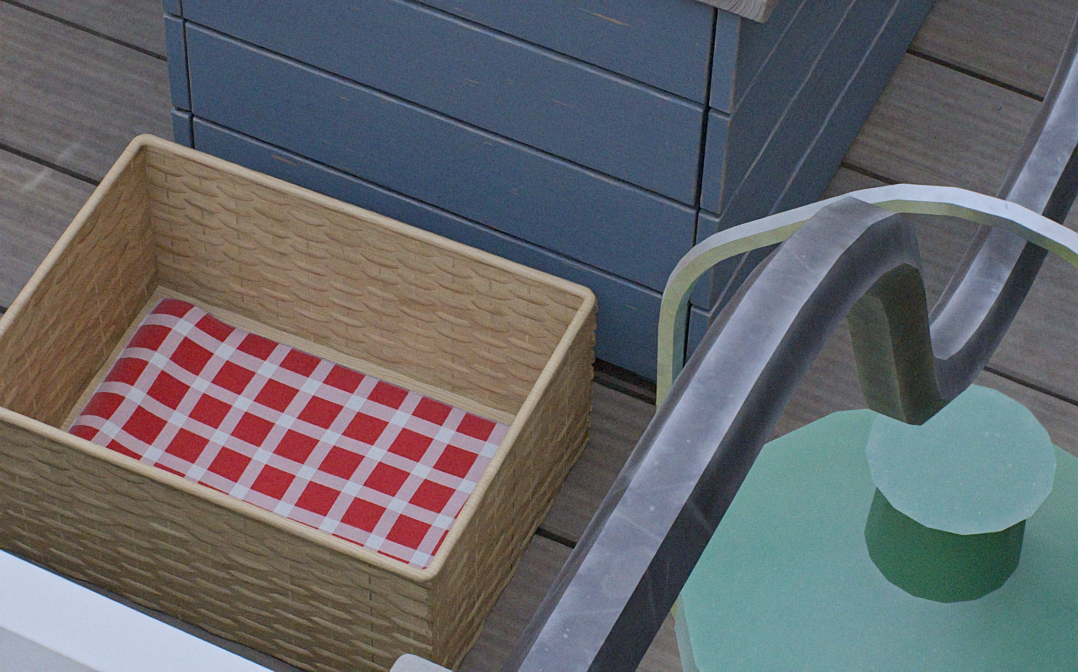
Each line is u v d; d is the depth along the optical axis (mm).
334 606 2027
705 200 2072
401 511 2182
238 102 2226
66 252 2129
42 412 2189
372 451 2216
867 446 440
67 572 2146
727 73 1971
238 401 2242
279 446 2217
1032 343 2312
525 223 2176
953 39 2521
